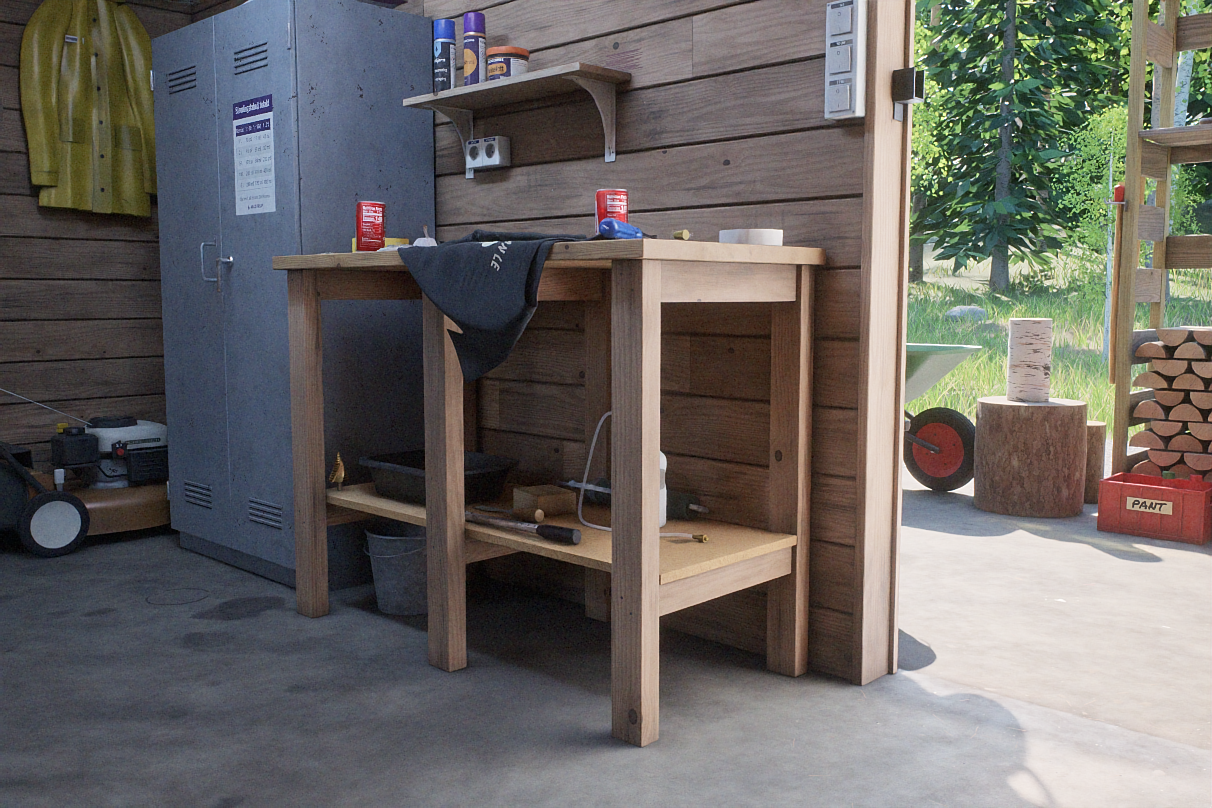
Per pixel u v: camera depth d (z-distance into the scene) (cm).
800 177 218.2
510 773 176.8
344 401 283.9
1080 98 2160.2
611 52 251.9
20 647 240.0
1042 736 191.5
